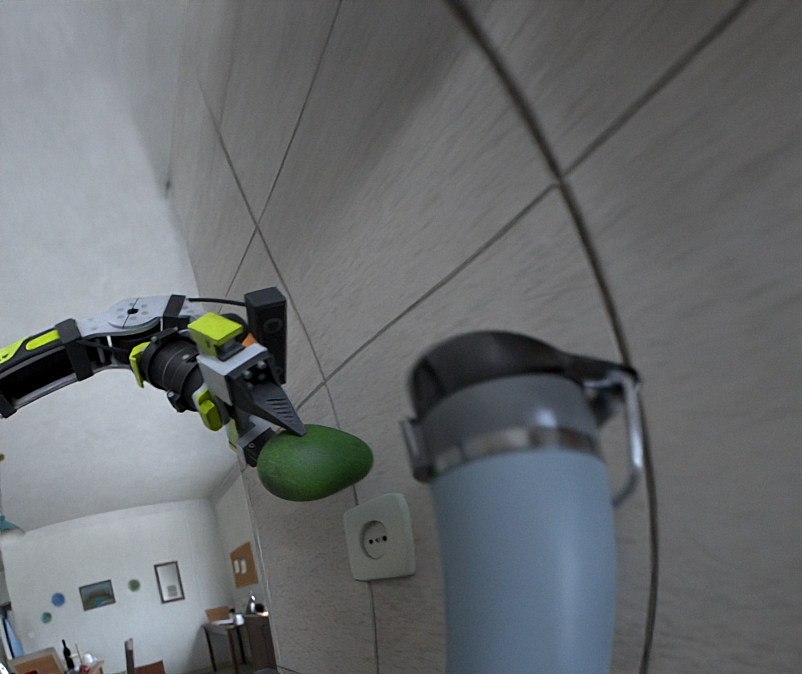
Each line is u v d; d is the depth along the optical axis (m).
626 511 0.056
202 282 0.268
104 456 1.966
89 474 2.186
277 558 0.448
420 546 0.211
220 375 0.128
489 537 0.068
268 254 0.134
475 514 0.069
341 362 0.182
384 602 0.273
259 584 3.329
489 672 0.082
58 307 0.445
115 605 3.701
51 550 3.189
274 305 0.111
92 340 0.148
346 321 0.143
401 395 0.155
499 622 0.074
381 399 0.173
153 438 1.918
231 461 2.700
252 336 0.154
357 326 0.139
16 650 6.257
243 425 0.214
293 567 0.413
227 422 0.208
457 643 0.098
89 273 0.343
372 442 0.208
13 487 1.822
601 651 0.051
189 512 3.804
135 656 3.952
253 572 3.356
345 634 0.349
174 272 0.444
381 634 0.291
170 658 4.156
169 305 0.127
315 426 0.166
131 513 3.463
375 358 0.150
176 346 0.152
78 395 1.106
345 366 0.181
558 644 0.059
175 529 3.788
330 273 0.111
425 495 0.186
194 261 0.241
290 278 0.145
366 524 0.249
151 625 3.954
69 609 3.461
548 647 0.061
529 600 0.063
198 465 2.651
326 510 0.305
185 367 0.156
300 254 0.111
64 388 0.992
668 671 0.053
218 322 0.097
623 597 0.073
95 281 0.388
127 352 0.161
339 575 0.325
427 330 0.096
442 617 0.214
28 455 1.492
